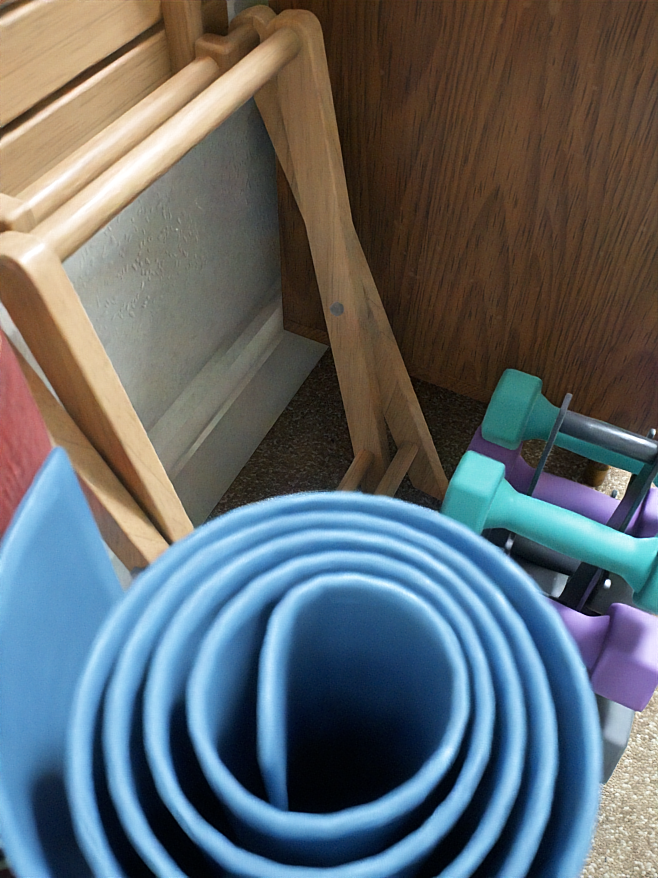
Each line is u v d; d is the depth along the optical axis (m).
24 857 0.169
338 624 0.231
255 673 0.246
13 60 0.387
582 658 0.543
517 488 0.627
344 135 0.590
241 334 0.763
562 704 0.205
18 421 0.237
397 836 0.208
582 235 0.558
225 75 0.438
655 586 0.459
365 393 0.700
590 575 0.558
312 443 0.889
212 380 0.734
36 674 0.240
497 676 0.201
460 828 0.248
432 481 0.786
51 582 0.250
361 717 0.295
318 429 0.903
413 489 0.850
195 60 0.478
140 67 0.475
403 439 0.758
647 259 0.548
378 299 0.655
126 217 0.537
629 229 0.538
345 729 0.311
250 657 0.234
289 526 0.223
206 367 0.732
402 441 0.761
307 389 0.943
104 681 0.204
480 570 0.225
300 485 0.851
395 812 0.178
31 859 0.174
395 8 0.504
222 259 0.687
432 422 0.912
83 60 0.430
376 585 0.210
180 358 0.683
